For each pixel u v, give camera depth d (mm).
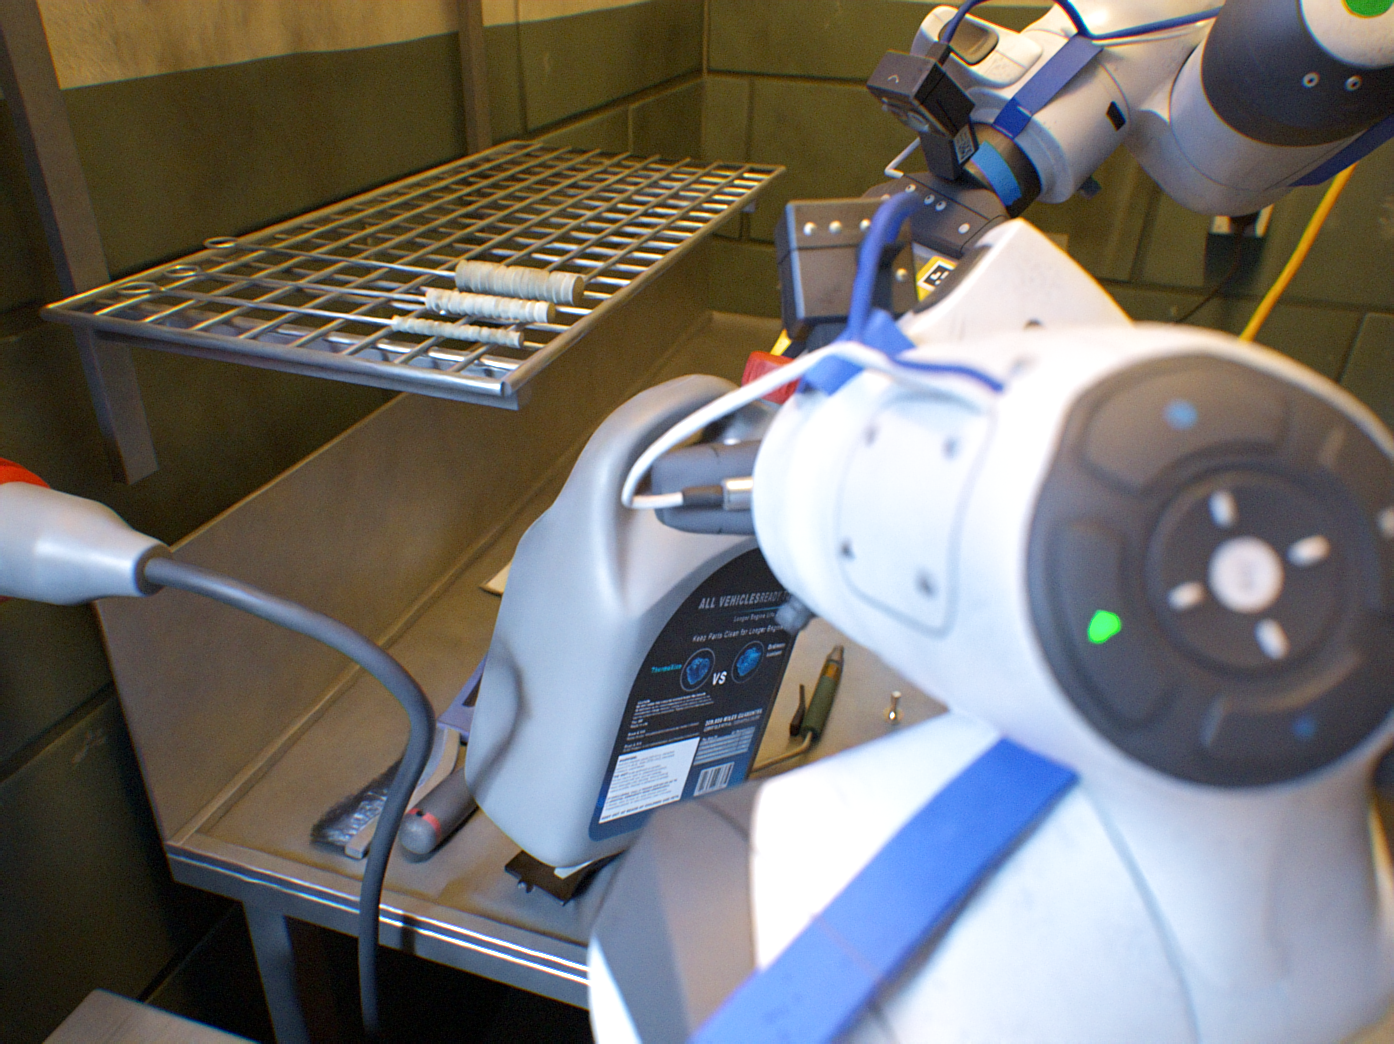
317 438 862
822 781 242
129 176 642
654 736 594
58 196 561
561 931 697
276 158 759
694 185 879
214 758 769
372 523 911
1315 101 511
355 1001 1094
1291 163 566
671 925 213
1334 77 503
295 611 474
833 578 268
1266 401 171
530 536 590
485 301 555
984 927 208
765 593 613
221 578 475
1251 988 206
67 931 704
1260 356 179
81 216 577
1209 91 555
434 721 512
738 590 594
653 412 556
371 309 577
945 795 224
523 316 551
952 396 193
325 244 697
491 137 1043
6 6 518
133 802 738
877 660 963
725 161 1676
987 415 187
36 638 639
